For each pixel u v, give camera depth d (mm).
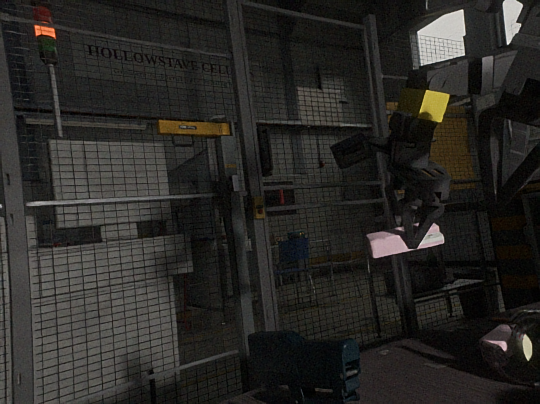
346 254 8805
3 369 1802
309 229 8420
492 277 3727
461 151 3466
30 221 1907
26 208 6025
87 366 1866
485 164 313
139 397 2036
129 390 1934
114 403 1899
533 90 289
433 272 3266
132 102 6925
